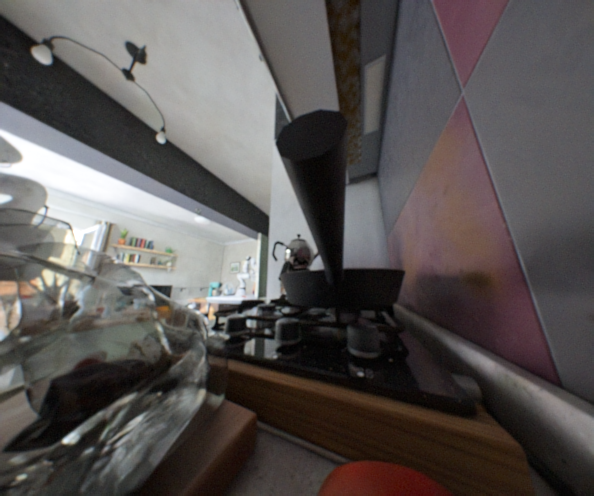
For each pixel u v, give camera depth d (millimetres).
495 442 84
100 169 1502
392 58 376
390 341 209
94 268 2981
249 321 349
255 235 3456
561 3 86
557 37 89
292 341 192
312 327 290
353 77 417
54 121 1127
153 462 88
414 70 268
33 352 591
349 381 129
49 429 92
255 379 148
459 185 184
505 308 139
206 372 175
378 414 106
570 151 88
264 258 2224
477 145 152
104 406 110
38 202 638
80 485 78
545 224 104
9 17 995
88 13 985
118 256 3283
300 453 114
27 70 1048
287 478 99
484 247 156
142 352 234
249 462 109
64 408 95
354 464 64
